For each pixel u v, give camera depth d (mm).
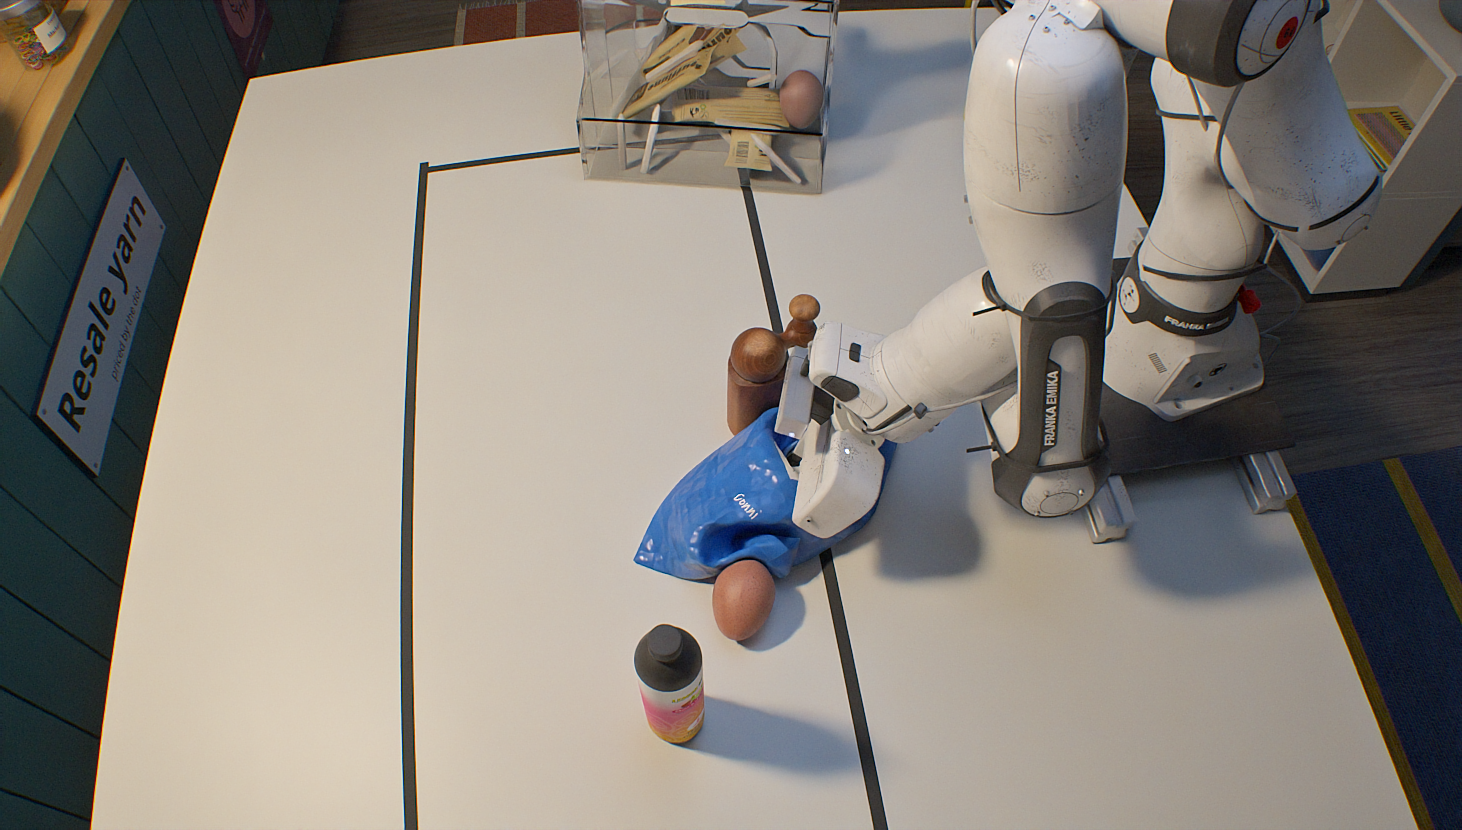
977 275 732
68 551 1149
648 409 1041
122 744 815
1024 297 624
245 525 955
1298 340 2074
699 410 1041
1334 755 816
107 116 1335
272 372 1068
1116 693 862
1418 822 1444
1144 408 991
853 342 817
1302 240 709
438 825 791
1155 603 913
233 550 938
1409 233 1933
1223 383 999
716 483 922
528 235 1188
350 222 1205
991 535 958
